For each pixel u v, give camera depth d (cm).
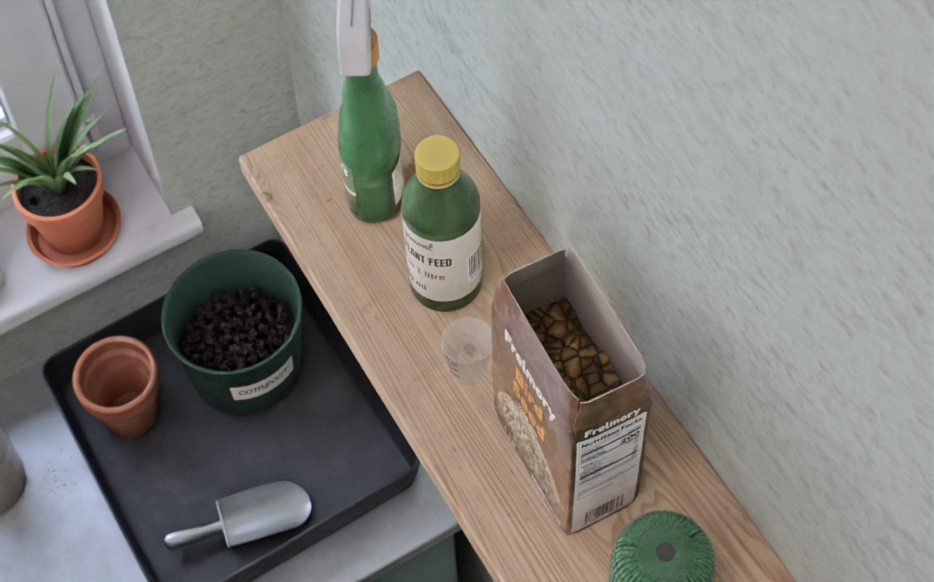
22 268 188.0
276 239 200.2
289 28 175.3
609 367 104.9
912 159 71.7
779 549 108.6
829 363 88.9
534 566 109.6
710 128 89.7
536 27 107.4
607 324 102.3
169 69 172.8
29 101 179.4
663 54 91.1
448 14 123.2
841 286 83.5
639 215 105.4
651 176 100.7
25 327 191.7
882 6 68.4
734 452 108.5
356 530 182.8
